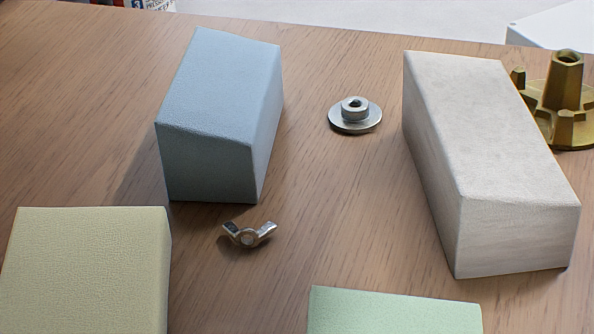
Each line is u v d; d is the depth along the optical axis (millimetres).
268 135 664
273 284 568
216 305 556
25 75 795
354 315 482
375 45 810
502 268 560
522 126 596
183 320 547
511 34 1078
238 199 632
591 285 555
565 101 681
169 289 569
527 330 527
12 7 908
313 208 628
